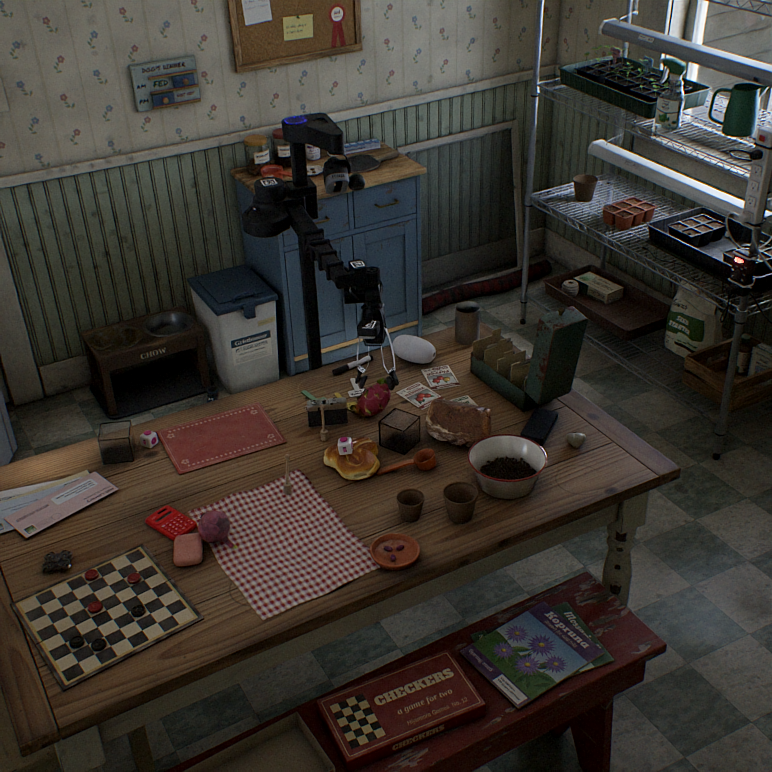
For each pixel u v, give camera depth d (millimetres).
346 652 3134
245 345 4233
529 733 2431
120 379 4453
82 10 3755
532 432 2716
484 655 2501
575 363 2726
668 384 4287
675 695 2973
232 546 2398
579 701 2477
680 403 3945
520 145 4951
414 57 4470
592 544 3495
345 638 3180
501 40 4641
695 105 3822
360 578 2316
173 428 2819
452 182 4859
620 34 3918
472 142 4787
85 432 4142
